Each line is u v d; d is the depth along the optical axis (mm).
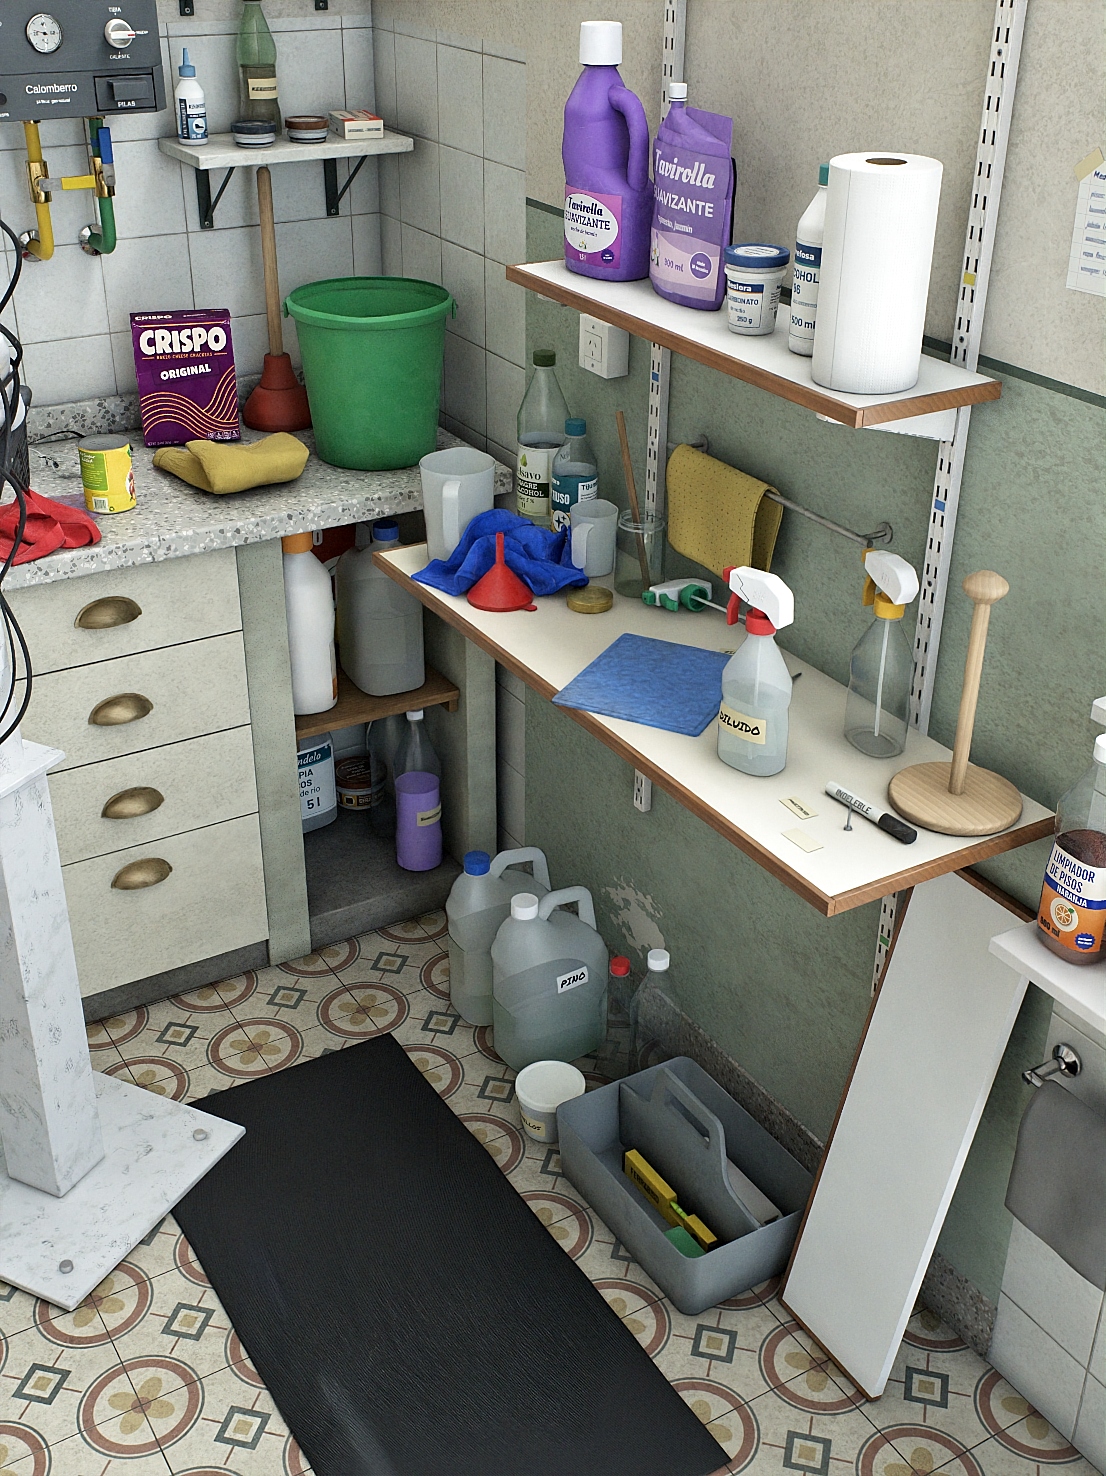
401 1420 2173
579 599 2347
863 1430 2172
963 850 1810
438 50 2694
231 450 2605
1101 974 1767
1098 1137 1864
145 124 2744
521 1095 2601
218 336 2780
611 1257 2425
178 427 2829
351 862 3203
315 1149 2608
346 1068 2777
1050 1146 1909
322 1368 2244
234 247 2905
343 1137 2632
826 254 1720
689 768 1961
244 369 3007
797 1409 2199
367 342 2626
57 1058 2412
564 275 2194
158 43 2503
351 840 3272
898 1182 2148
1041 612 1848
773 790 1918
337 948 3077
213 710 2721
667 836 2668
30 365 2809
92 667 2578
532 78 2475
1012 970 1979
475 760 3071
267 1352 2267
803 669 2193
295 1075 2761
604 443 2546
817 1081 2465
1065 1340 2119
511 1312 2327
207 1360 2259
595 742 2799
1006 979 1987
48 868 2298
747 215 2121
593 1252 2433
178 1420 2176
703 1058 2734
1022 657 1890
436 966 3032
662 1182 2494
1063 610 1819
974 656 1800
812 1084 2478
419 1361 2254
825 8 1914
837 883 1752
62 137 2687
